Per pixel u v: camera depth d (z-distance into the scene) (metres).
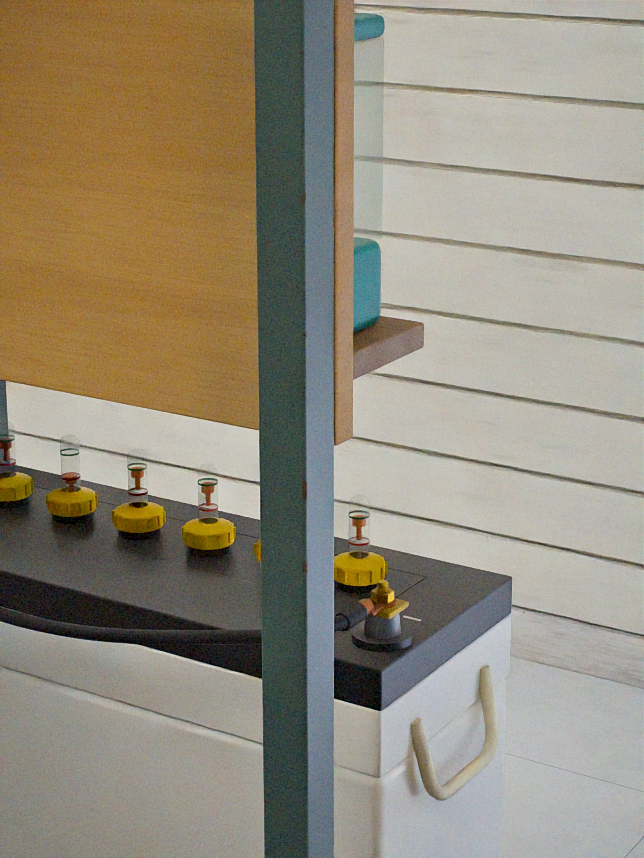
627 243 2.534
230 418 1.055
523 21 2.530
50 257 1.095
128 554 1.428
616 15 2.458
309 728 1.049
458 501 2.787
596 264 2.568
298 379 0.986
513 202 2.609
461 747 1.358
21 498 1.524
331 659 1.057
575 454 2.661
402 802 1.292
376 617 1.265
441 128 2.638
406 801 1.297
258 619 1.312
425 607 1.332
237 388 1.047
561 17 2.513
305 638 1.030
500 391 2.699
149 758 1.367
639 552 2.648
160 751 1.359
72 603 1.367
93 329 1.092
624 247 2.538
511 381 2.685
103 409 3.110
